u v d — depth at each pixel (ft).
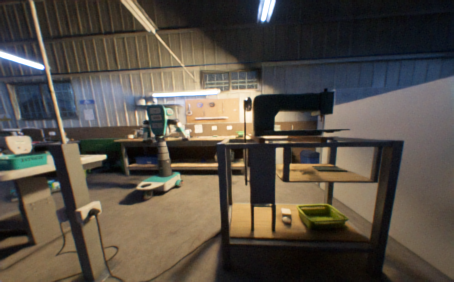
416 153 2.596
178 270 2.437
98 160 3.564
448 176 2.207
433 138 2.364
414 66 7.963
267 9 4.361
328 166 2.909
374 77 8.182
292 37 8.174
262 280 2.244
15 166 2.381
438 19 7.504
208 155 9.279
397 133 2.896
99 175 8.035
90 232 2.254
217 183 6.406
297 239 2.375
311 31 8.055
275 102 2.392
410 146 2.683
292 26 8.080
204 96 9.097
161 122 5.585
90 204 2.215
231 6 8.123
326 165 3.072
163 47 8.769
